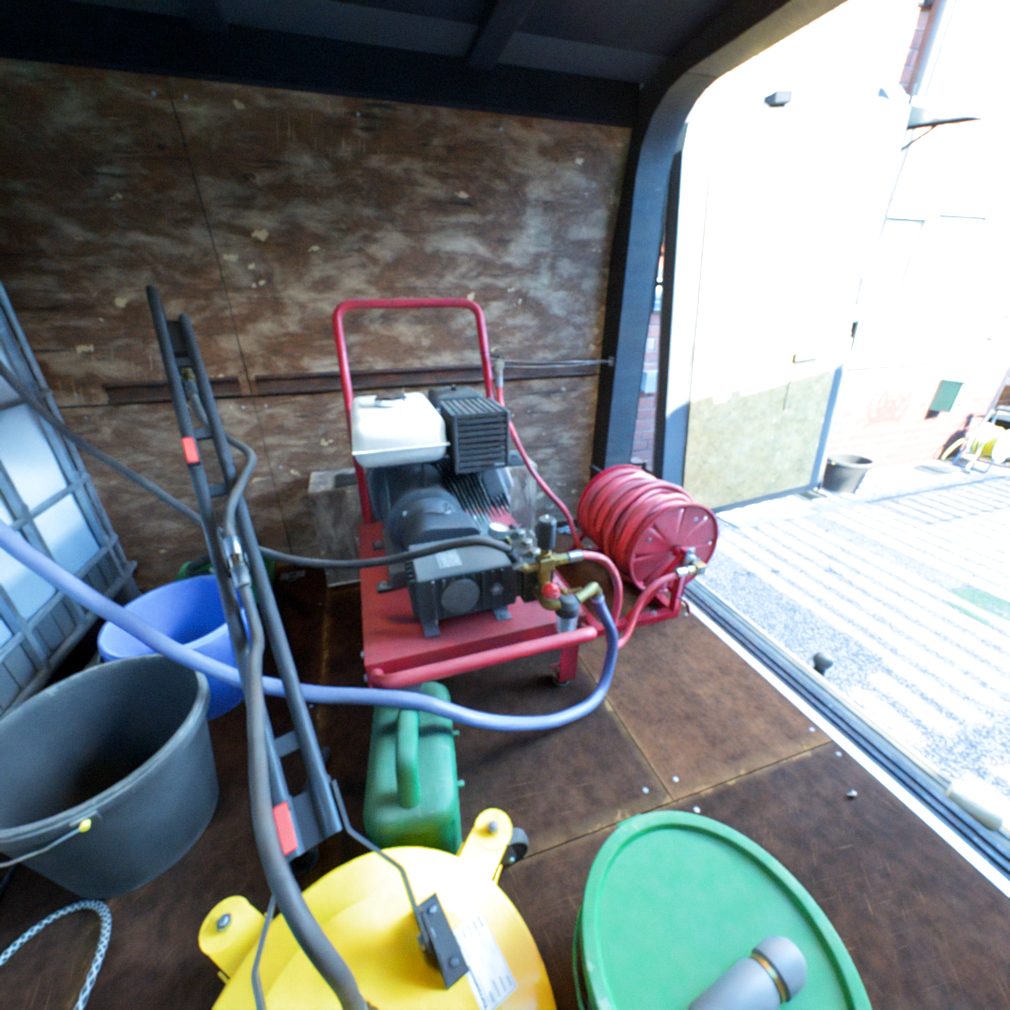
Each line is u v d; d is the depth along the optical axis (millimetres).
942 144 2765
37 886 710
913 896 688
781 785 846
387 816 650
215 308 1195
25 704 719
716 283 1463
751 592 2305
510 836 674
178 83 962
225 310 1204
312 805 552
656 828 582
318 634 1242
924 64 2395
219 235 1130
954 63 2565
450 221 1266
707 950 475
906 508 3200
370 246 1242
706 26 981
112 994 598
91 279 1094
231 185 1082
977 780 1402
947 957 624
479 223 1291
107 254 1084
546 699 1033
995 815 829
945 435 4030
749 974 430
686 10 931
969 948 633
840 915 668
